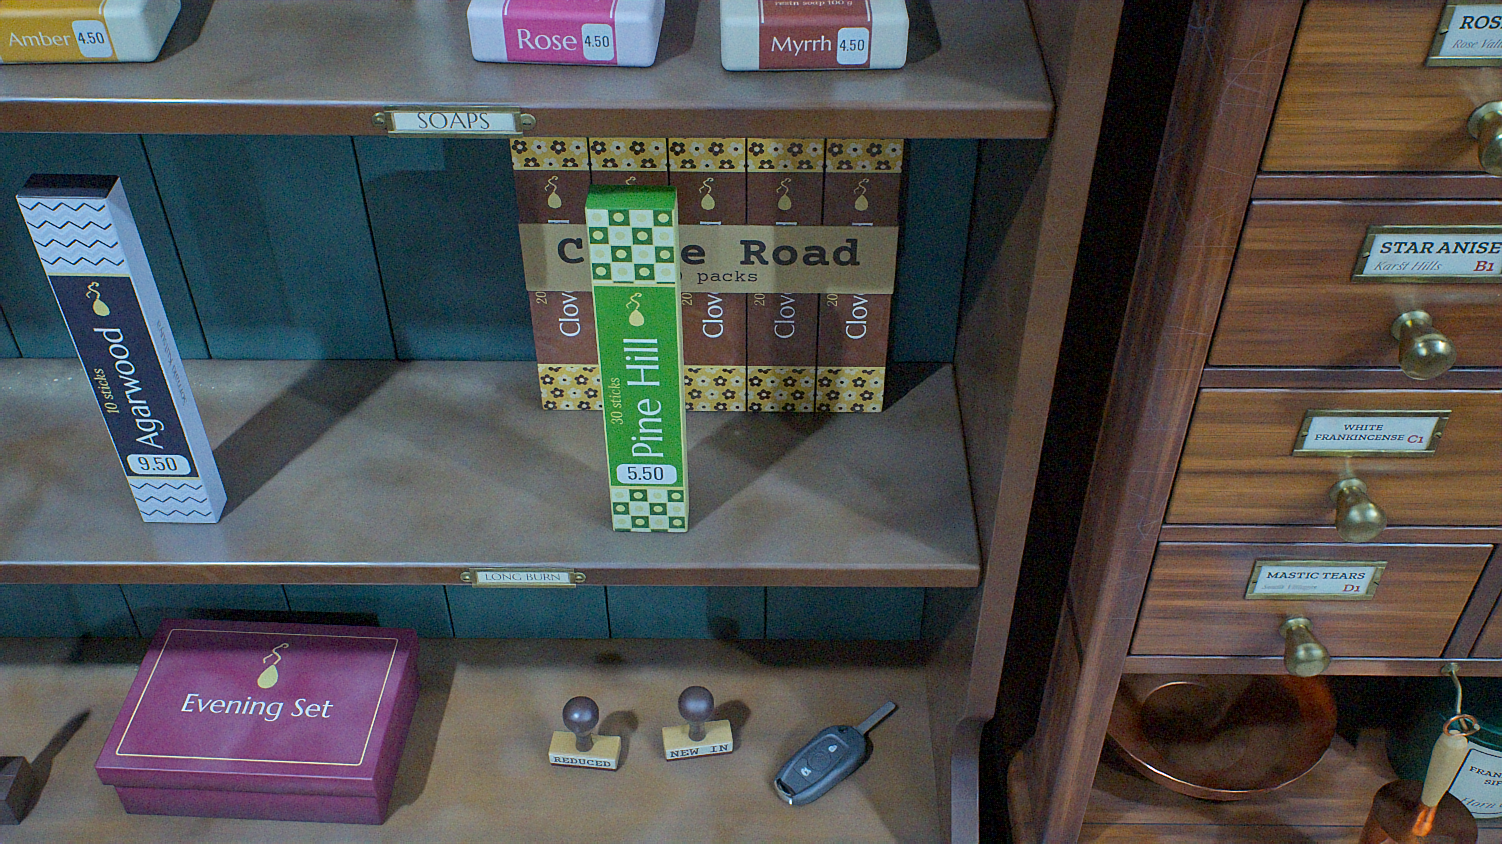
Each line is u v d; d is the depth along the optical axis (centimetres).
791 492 93.3
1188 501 80.5
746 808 111.3
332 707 110.1
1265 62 62.9
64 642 122.9
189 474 88.4
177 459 87.6
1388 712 113.1
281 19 73.5
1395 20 61.7
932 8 74.6
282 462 95.2
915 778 113.2
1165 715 112.2
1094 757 96.0
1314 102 64.2
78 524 91.2
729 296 92.4
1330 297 71.2
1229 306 71.6
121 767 106.3
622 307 79.1
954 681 102.3
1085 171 69.7
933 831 109.9
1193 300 71.3
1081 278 90.6
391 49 71.4
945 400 99.8
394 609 120.7
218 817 110.5
